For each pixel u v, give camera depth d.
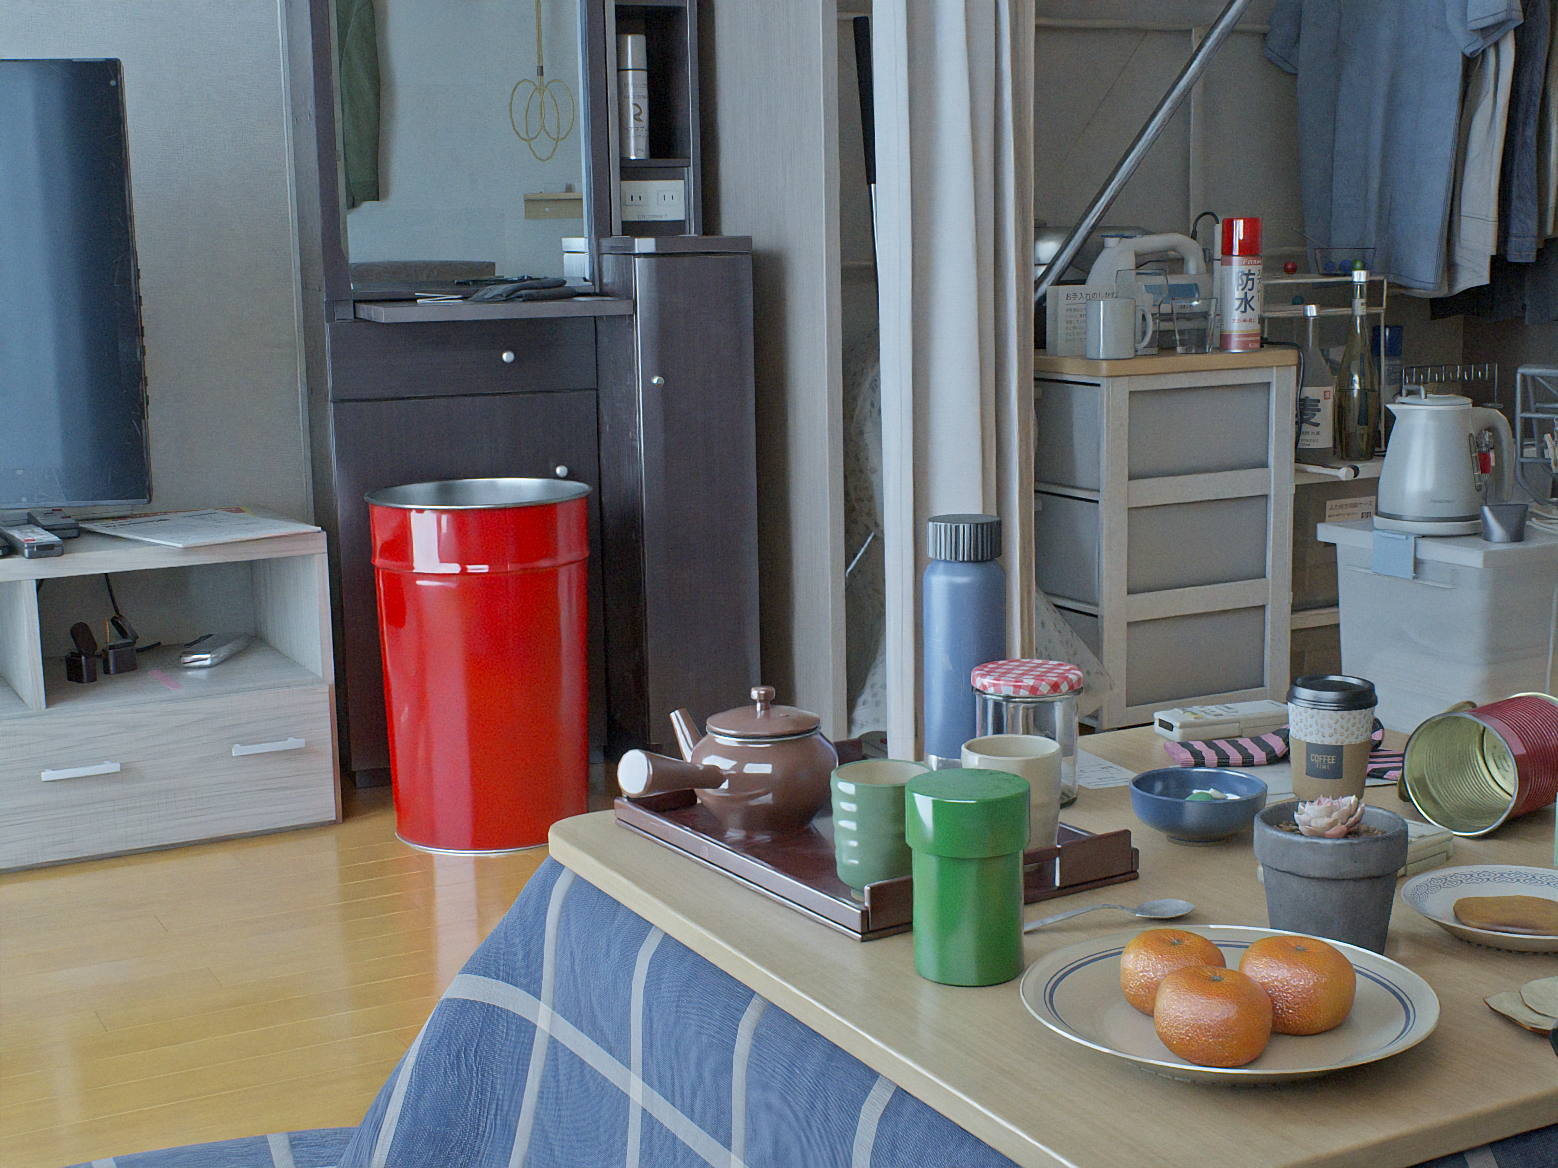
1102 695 3.268
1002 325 3.033
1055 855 1.415
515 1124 1.590
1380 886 1.271
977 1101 1.099
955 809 1.238
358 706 3.191
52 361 2.783
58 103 2.731
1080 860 1.428
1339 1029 1.168
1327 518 3.715
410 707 2.897
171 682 2.992
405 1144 1.628
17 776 2.827
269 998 2.371
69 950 2.543
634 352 3.042
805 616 3.189
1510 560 3.018
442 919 2.630
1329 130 4.003
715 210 3.322
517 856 2.887
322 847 2.946
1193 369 3.424
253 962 2.489
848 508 3.203
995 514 3.036
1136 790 1.531
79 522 3.138
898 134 2.914
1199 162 4.051
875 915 1.343
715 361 3.061
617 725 3.332
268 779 2.987
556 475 3.240
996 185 3.013
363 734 3.200
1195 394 3.463
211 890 2.764
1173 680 3.529
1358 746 1.531
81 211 2.756
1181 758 1.737
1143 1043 1.154
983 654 1.698
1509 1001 1.210
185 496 3.291
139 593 3.280
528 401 3.207
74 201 2.753
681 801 1.637
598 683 3.313
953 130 2.936
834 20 2.981
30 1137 2.018
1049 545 3.542
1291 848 1.267
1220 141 4.118
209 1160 1.884
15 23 3.082
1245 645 3.589
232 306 3.284
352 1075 2.151
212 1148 1.909
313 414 3.290
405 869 2.838
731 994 1.346
